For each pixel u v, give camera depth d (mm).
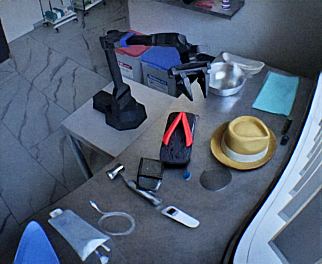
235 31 1987
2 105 2515
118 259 546
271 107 1151
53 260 545
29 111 2465
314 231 314
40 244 577
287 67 1808
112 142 1200
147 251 570
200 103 1242
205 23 2130
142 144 1052
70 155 2007
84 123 1312
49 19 3937
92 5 4413
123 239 622
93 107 1407
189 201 785
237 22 1947
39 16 4078
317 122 822
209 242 579
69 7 4510
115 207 774
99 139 1218
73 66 3138
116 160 982
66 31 3909
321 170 355
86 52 3390
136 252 567
